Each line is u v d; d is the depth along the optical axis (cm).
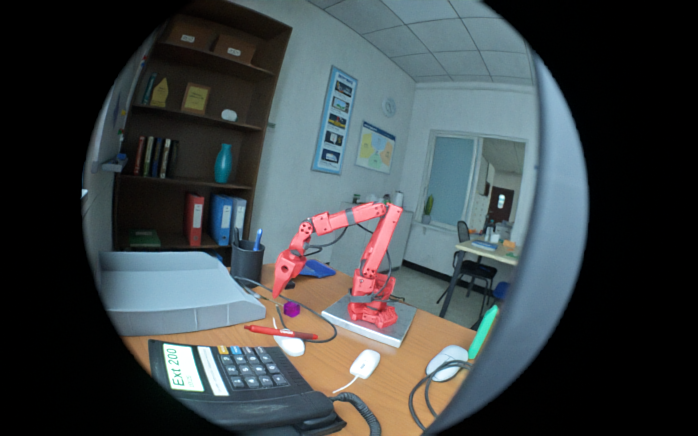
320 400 21.5
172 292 43.4
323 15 205.8
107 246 75.0
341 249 275.0
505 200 883.2
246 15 132.5
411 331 49.0
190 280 51.1
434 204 331.0
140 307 33.8
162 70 124.5
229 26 147.1
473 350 37.8
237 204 161.1
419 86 343.7
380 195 333.2
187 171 158.3
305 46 203.2
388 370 35.3
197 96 136.8
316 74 220.1
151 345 21.3
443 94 317.1
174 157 129.5
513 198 850.1
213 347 27.7
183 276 51.8
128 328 25.5
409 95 339.7
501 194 896.4
